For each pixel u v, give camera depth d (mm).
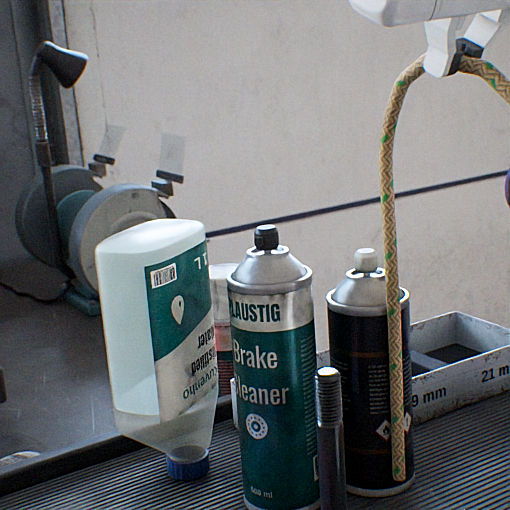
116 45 2211
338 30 2551
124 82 2240
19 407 1284
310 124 2561
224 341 999
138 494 770
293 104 2518
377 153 2712
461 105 2855
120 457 837
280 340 673
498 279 3100
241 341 684
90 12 2160
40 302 1765
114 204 1529
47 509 760
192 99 2348
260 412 692
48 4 2061
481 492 738
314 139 2579
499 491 737
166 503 752
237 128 2436
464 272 3006
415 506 722
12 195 2206
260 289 663
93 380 1360
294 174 2565
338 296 714
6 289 1871
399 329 691
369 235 2757
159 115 2307
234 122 2428
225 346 1001
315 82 2543
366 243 2756
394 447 717
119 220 1538
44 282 1902
